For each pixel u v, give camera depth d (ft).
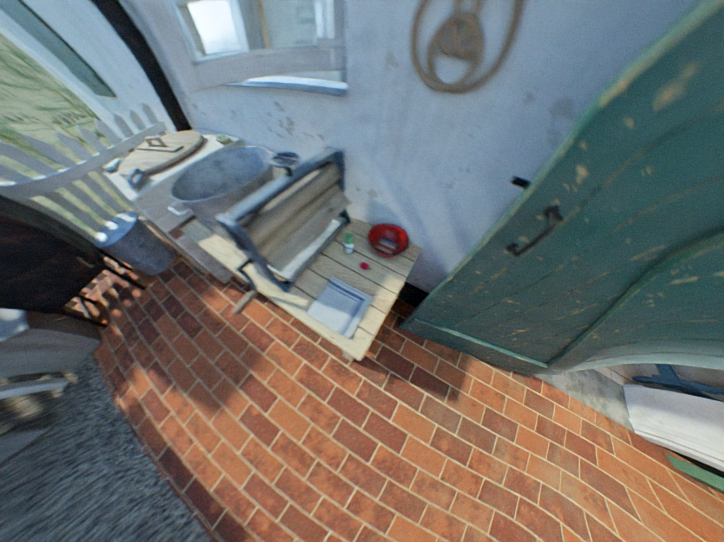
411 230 2.580
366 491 2.456
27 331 2.284
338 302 2.150
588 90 0.793
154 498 2.148
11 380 2.858
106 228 3.275
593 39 0.692
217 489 2.334
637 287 0.978
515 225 1.162
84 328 3.187
